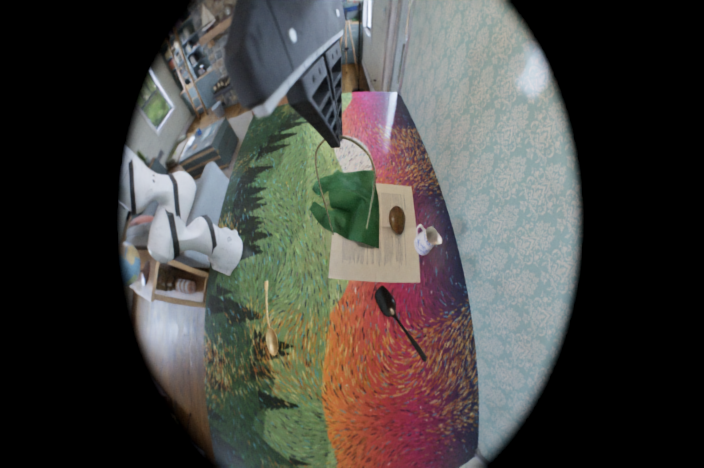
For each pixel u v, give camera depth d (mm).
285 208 653
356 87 2563
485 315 386
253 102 50
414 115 845
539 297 186
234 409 335
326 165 735
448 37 392
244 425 315
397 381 404
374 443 320
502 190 321
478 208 435
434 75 560
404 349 444
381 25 1366
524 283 241
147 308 1018
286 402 375
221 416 309
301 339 464
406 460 279
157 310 1054
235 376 390
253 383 390
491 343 336
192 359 939
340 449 313
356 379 414
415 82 750
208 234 401
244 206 665
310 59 79
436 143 663
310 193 677
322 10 67
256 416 340
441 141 618
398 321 472
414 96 799
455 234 583
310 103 85
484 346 367
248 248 586
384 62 1508
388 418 355
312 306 506
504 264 320
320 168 729
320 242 593
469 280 489
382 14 1236
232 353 423
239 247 569
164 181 224
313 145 793
